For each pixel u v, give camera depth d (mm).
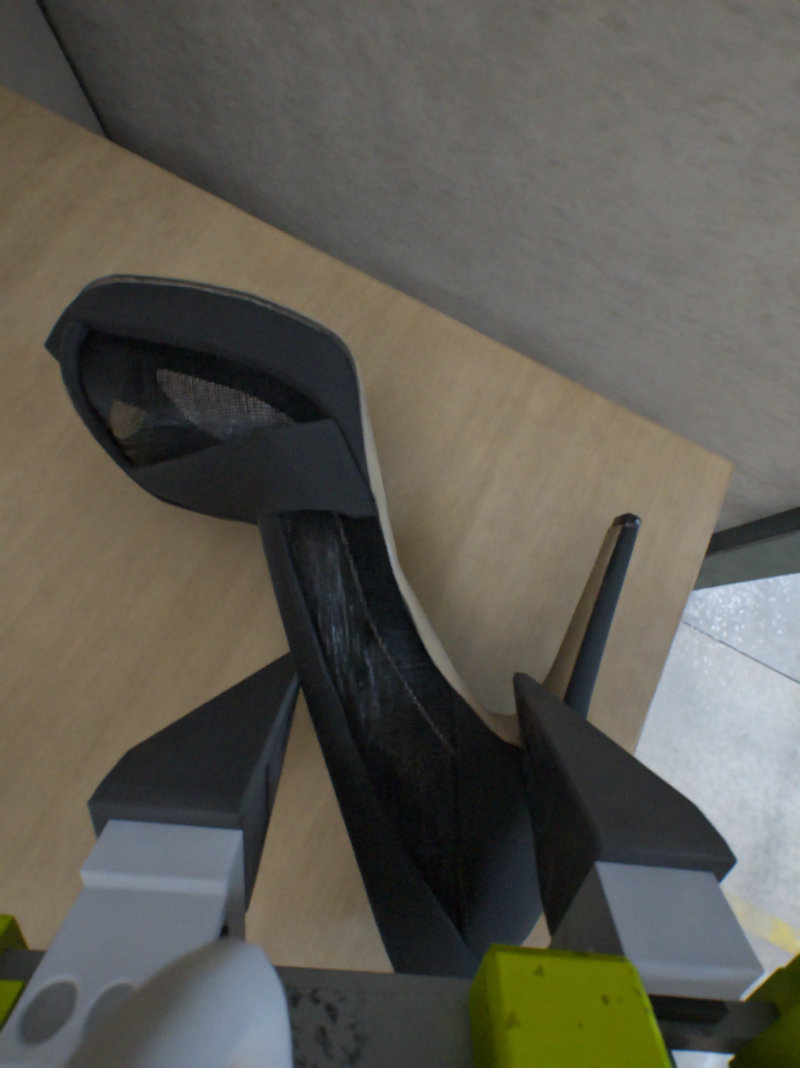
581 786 96
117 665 171
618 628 192
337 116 237
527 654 186
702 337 248
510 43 179
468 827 120
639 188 201
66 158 220
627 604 195
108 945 68
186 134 294
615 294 249
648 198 203
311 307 214
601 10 160
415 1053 66
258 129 266
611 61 170
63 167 219
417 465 201
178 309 125
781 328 224
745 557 375
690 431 311
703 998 80
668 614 195
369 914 160
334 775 119
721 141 175
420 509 196
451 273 289
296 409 124
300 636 123
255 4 210
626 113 181
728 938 77
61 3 257
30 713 165
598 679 186
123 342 130
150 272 211
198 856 76
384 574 131
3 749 162
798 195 178
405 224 274
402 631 131
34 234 210
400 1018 68
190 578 181
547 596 192
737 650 1031
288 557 125
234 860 78
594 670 151
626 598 195
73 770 162
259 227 222
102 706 168
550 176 213
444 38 188
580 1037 59
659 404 303
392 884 117
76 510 183
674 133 179
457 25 182
